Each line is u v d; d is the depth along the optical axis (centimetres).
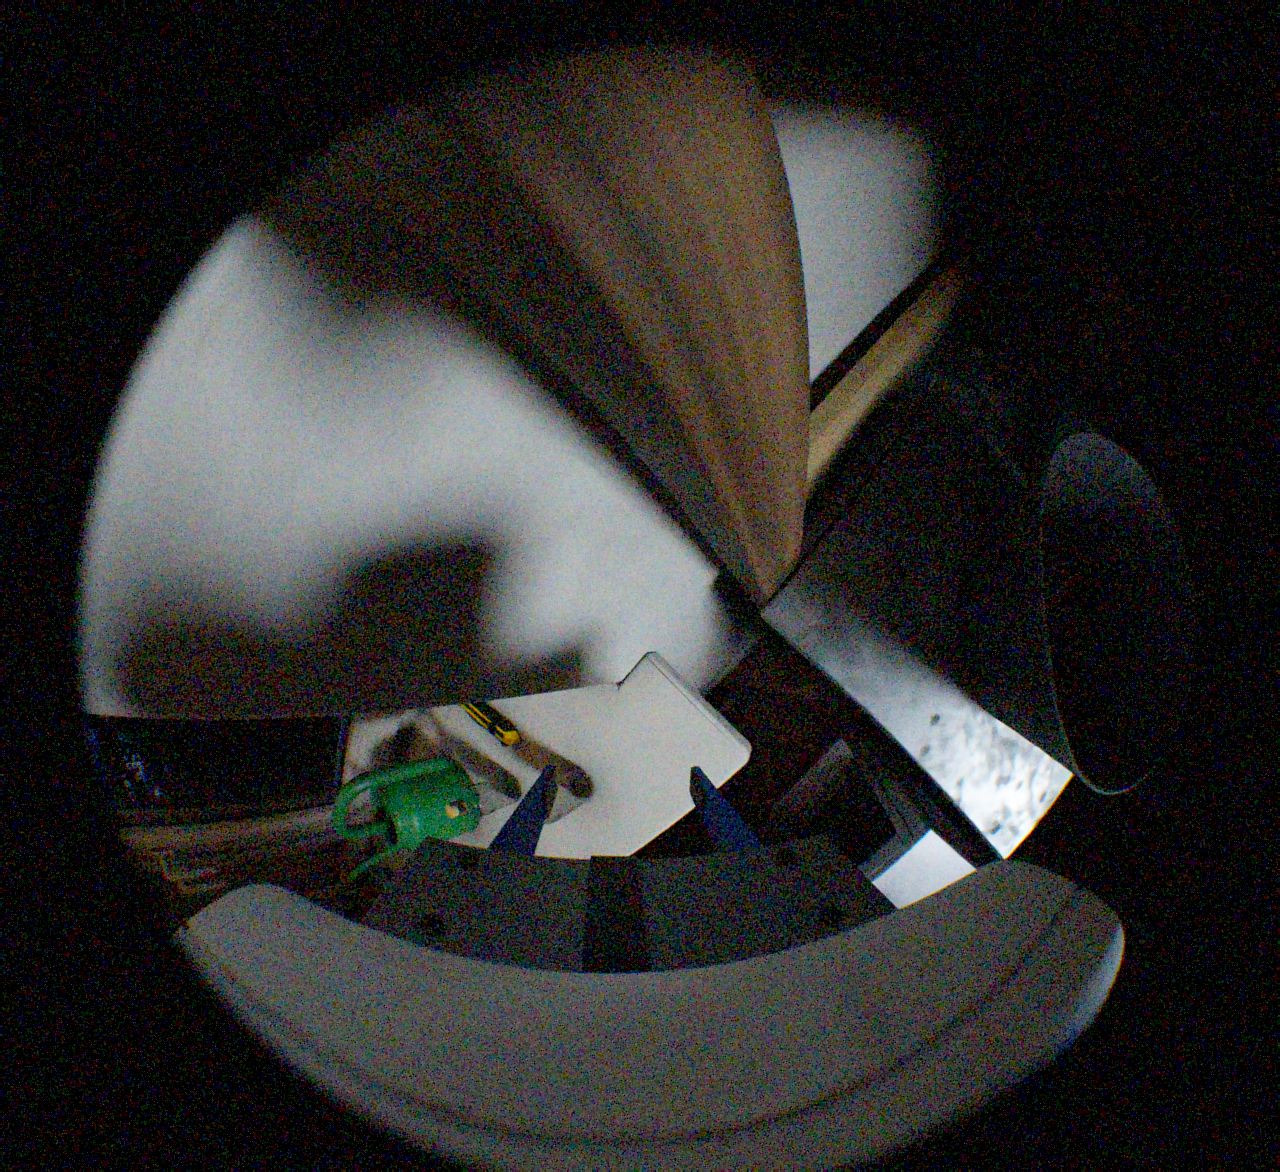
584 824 32.3
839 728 88.5
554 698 34.8
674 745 29.6
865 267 10.3
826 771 82.1
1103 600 10.9
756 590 23.2
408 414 5.5
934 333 16.9
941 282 11.6
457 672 13.5
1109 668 9.8
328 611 6.7
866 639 22.0
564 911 5.7
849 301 12.5
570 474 11.0
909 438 21.2
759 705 105.4
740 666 109.0
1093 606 11.3
